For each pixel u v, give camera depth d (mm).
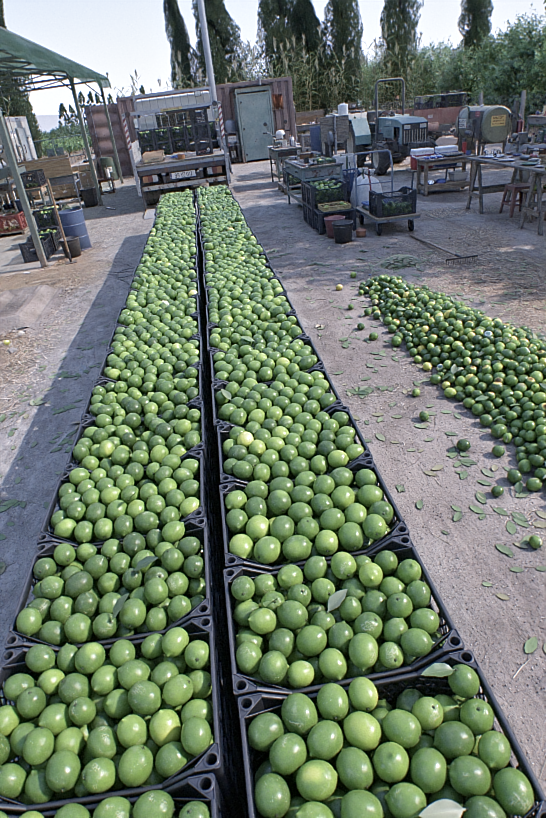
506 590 1906
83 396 3641
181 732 1014
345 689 1113
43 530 1604
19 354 4443
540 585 1906
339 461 1746
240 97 16171
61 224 6996
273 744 982
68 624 1278
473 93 21965
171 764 986
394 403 3124
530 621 1783
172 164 10112
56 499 1753
